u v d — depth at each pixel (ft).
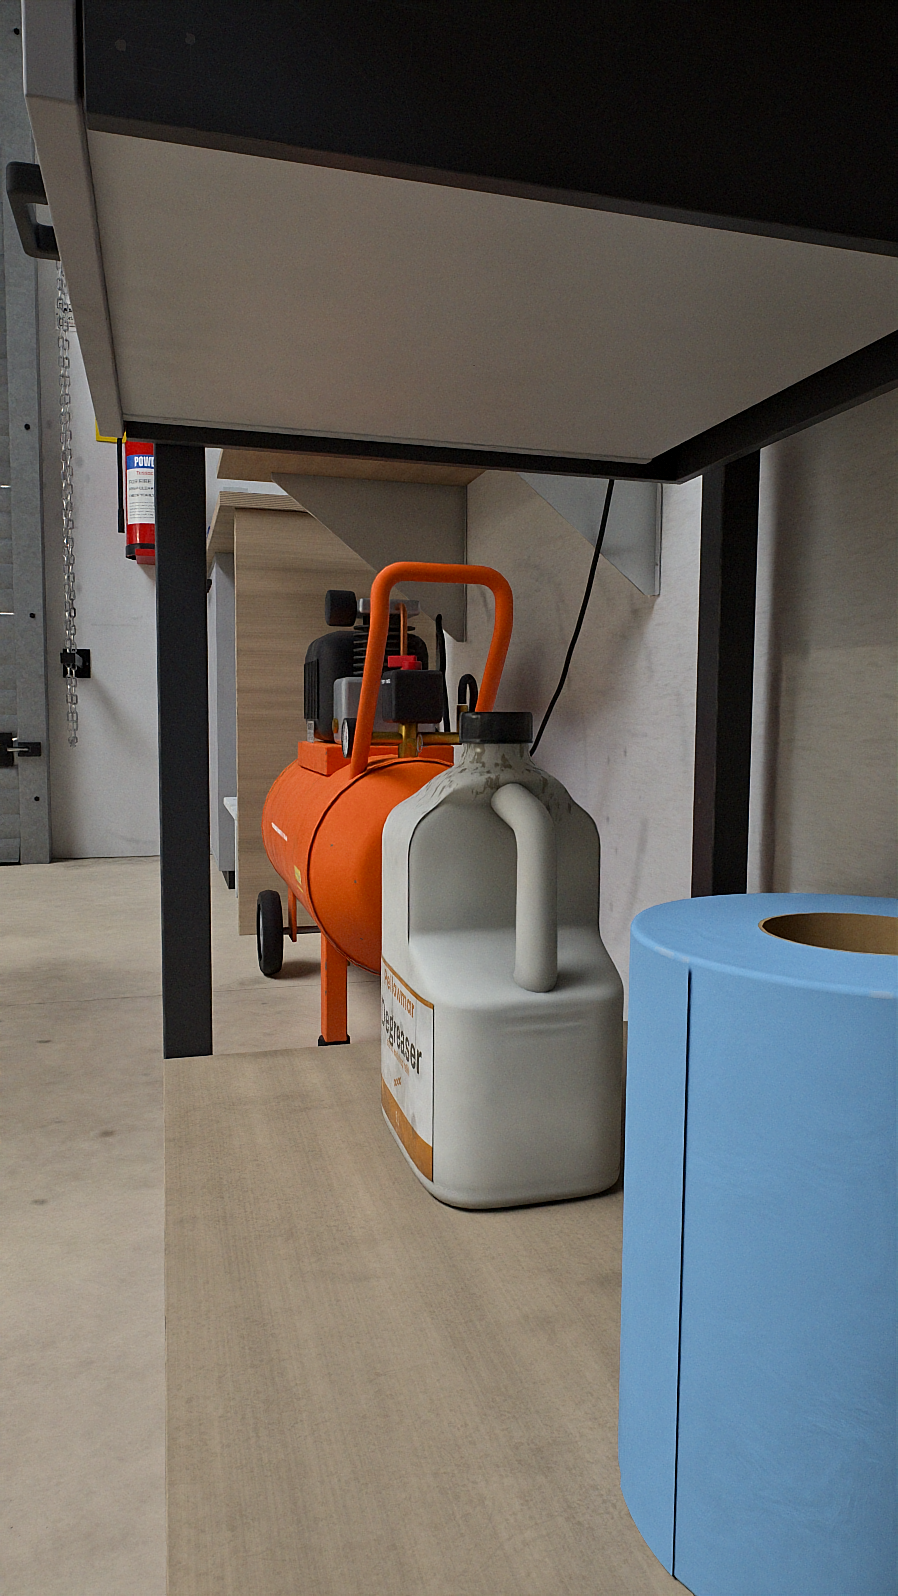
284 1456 1.262
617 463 2.895
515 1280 1.661
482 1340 1.500
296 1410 1.345
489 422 2.534
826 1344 0.952
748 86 1.391
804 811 3.084
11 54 9.429
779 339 1.969
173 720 2.667
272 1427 1.313
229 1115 2.339
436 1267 1.698
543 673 5.171
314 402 2.383
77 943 6.564
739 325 1.900
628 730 4.239
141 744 10.548
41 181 1.695
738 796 3.154
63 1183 3.195
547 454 2.812
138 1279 2.654
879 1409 0.938
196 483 2.636
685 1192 1.049
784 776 3.180
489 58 1.290
